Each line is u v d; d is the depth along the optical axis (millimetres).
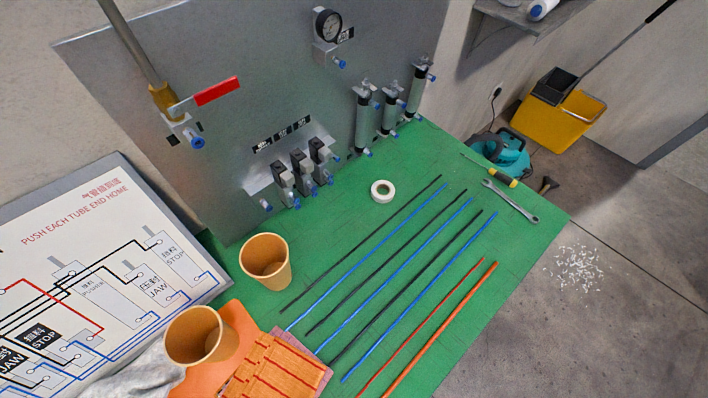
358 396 522
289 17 397
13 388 446
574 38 1747
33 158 372
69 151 395
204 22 330
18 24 291
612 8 1556
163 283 532
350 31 489
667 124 1662
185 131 357
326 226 701
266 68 425
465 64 1111
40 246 409
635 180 1821
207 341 553
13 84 317
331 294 618
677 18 1413
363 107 613
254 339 566
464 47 1010
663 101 1619
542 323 1366
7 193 378
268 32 390
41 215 399
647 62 1577
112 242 461
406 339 576
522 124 1966
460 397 1207
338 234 691
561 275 1489
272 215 706
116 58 296
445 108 1274
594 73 1773
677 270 1519
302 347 558
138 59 289
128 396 474
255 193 561
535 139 1962
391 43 586
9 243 389
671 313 1404
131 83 320
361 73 583
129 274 492
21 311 420
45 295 431
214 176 493
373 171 792
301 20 413
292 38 422
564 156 1911
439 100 1168
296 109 523
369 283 632
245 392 510
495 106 1872
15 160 361
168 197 560
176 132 358
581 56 1772
